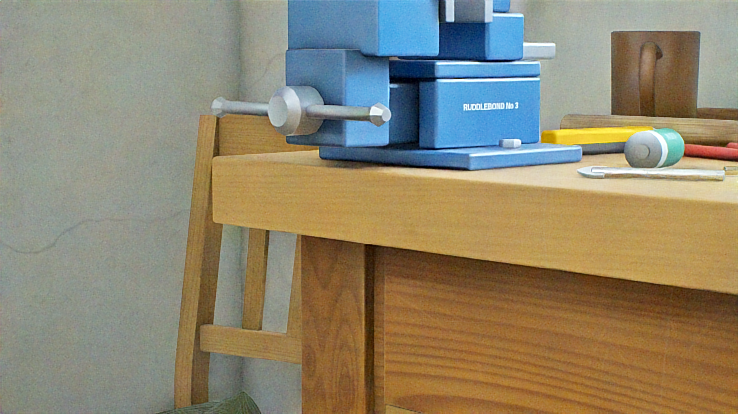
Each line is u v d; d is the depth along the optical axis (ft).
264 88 6.893
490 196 2.983
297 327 6.164
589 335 3.016
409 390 3.406
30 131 6.268
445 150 3.275
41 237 6.345
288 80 3.254
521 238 2.932
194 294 6.415
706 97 5.164
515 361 3.165
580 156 3.457
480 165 3.219
